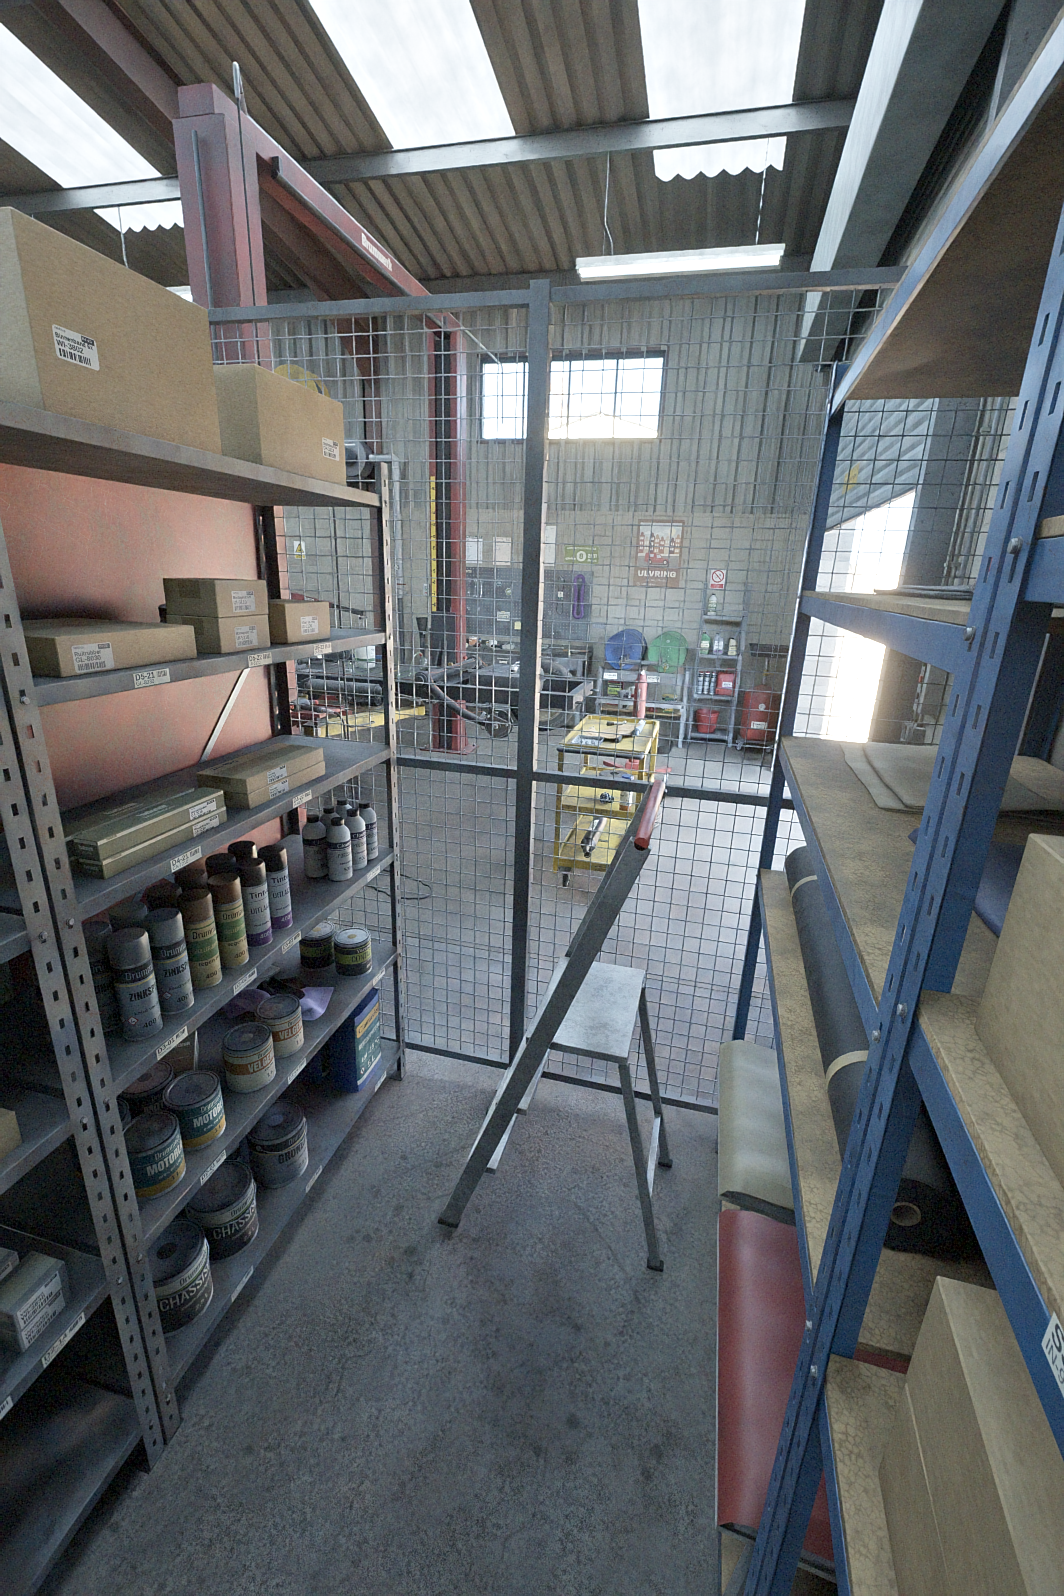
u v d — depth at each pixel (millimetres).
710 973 3120
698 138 4803
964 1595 430
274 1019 1701
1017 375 1283
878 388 1402
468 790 5583
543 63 4473
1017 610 466
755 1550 881
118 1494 1310
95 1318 1490
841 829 1087
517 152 5101
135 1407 1337
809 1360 726
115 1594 1183
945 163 3046
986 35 2197
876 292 4419
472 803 5275
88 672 1049
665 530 7187
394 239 6434
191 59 4643
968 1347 481
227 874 1474
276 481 1383
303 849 1918
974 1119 422
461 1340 1594
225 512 1798
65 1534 1161
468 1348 1578
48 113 5251
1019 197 704
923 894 550
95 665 1060
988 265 853
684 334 6620
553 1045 1627
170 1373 1371
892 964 600
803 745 1641
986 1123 419
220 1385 1489
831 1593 1133
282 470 1399
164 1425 1371
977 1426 440
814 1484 762
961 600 1024
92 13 4026
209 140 3016
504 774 2008
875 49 3025
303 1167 1867
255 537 1923
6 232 876
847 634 7086
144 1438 1318
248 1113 1559
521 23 4232
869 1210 638
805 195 5466
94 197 5999
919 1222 786
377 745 2044
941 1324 512
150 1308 1293
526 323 6949
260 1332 1595
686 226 5938
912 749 1572
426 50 4485
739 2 3983
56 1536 1157
